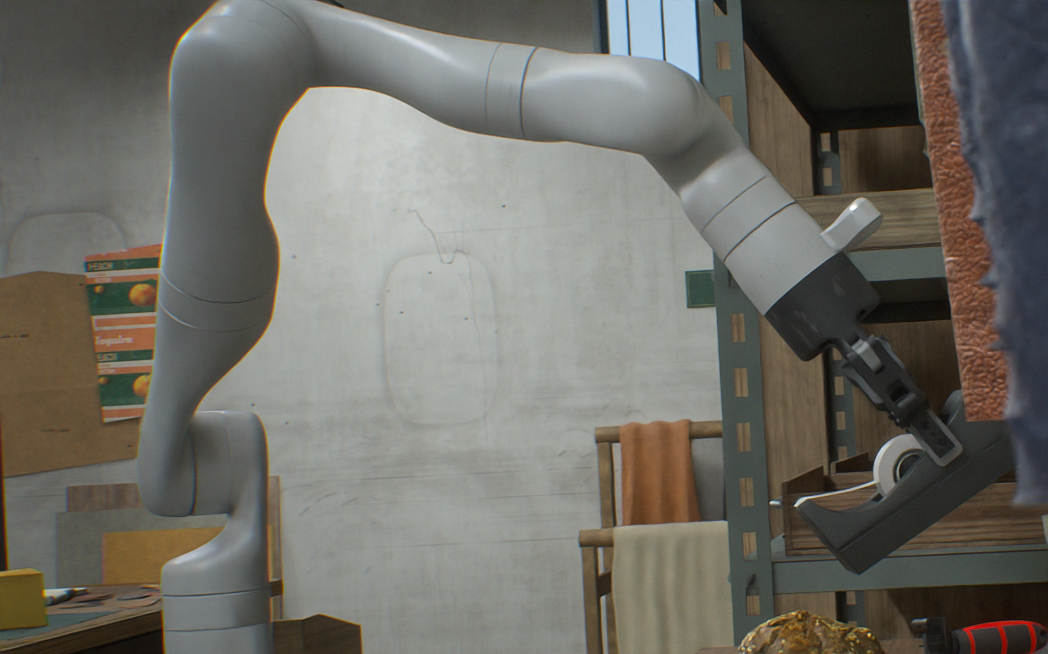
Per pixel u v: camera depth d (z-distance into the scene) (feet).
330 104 22.396
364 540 22.288
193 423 5.485
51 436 22.635
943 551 5.772
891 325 9.299
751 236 4.527
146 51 22.615
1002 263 0.719
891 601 9.281
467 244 22.220
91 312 22.577
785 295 4.521
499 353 22.167
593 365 22.062
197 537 22.355
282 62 4.634
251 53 4.567
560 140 4.637
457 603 22.174
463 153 22.239
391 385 22.282
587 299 22.079
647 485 21.331
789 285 4.514
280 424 22.401
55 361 22.639
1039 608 9.214
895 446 4.554
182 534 22.378
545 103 4.571
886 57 7.671
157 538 22.402
